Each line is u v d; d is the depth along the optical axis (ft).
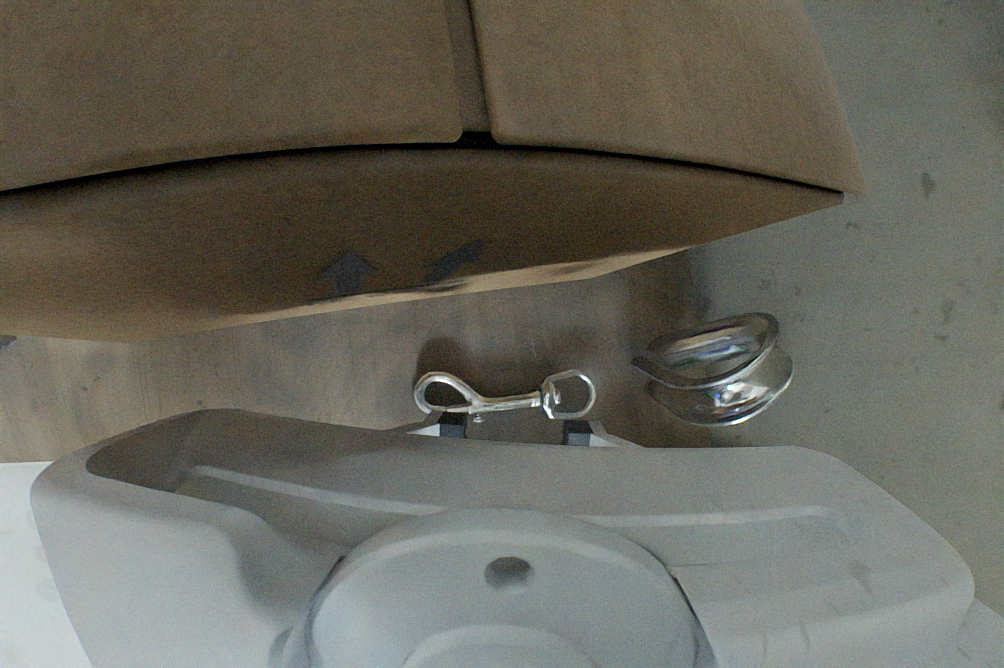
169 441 0.249
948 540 0.448
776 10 0.278
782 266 0.740
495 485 0.273
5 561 0.324
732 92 0.221
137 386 0.453
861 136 0.542
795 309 0.724
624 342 0.817
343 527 0.215
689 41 0.208
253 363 0.534
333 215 0.190
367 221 0.212
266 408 0.537
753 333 0.649
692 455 0.336
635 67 0.184
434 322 0.658
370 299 0.538
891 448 0.553
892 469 0.550
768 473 0.297
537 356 0.732
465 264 0.407
